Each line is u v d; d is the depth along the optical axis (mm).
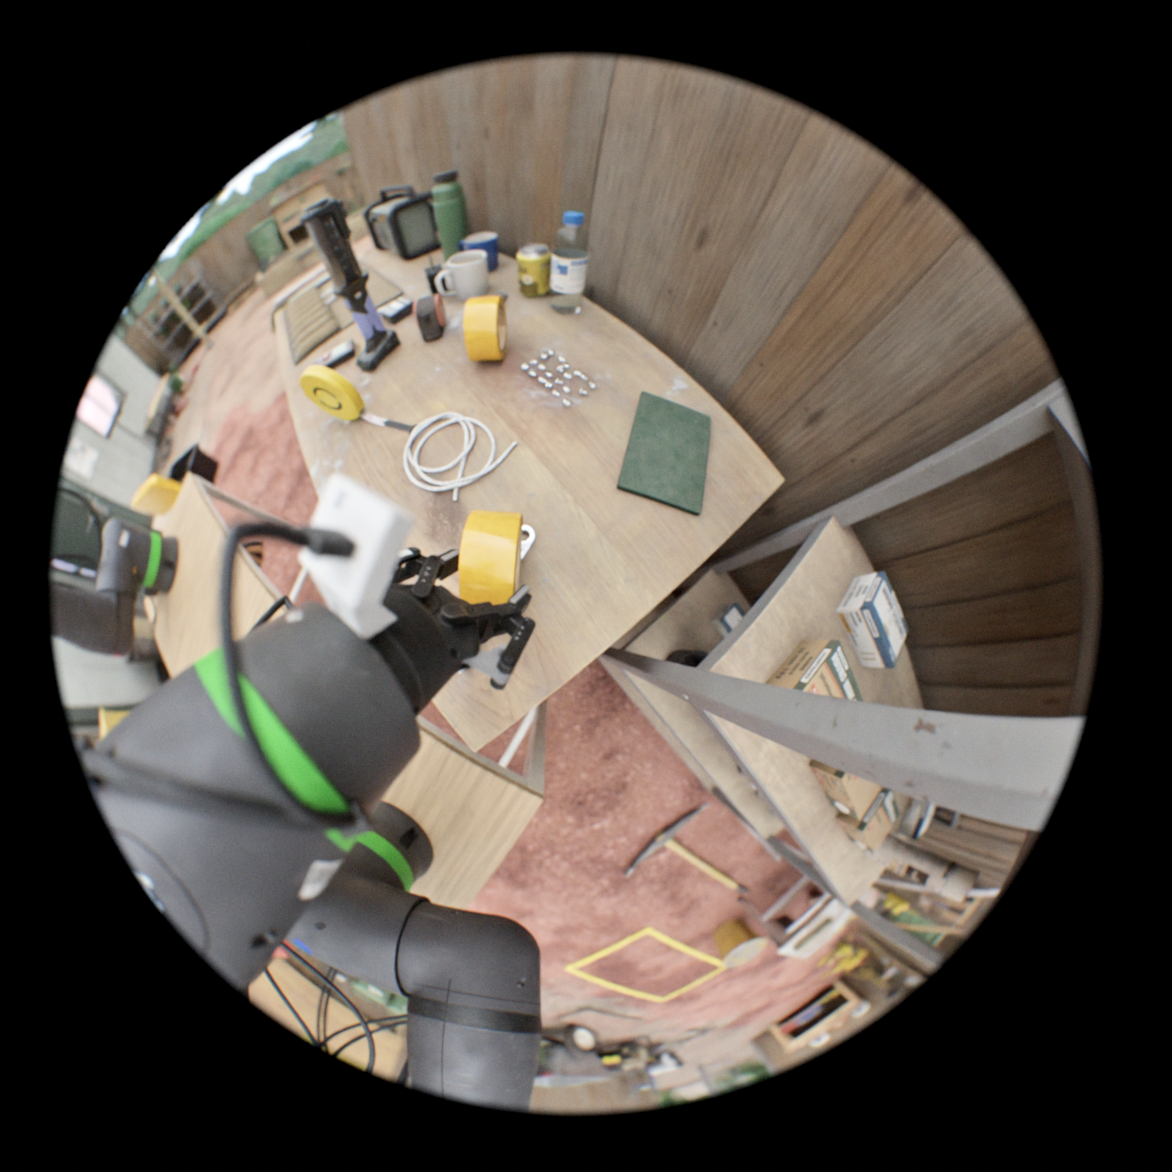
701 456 414
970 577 200
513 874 1036
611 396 432
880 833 226
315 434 382
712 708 262
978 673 206
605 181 218
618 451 416
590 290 481
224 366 1321
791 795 294
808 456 396
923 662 338
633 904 1039
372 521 82
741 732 304
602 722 1192
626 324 498
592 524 395
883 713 94
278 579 1145
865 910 205
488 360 428
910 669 344
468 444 399
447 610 186
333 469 376
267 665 69
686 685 310
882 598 284
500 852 329
